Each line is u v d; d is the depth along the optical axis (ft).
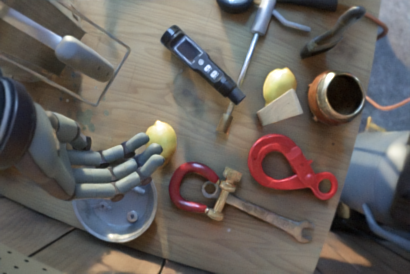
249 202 1.907
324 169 1.914
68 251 1.606
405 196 2.244
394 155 2.851
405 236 4.707
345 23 1.300
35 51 1.478
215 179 1.870
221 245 1.927
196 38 1.970
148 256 1.918
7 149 0.648
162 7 1.985
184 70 1.967
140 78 1.977
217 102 1.953
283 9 1.953
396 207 2.455
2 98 0.650
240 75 1.897
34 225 1.765
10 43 1.264
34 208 1.984
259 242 1.917
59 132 0.925
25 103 0.682
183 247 1.936
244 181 1.933
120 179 1.178
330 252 3.196
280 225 1.893
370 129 4.795
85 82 1.992
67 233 1.859
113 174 1.172
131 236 1.835
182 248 1.936
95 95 1.986
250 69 1.951
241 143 1.940
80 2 2.011
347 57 1.927
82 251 1.672
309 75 1.934
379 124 4.790
